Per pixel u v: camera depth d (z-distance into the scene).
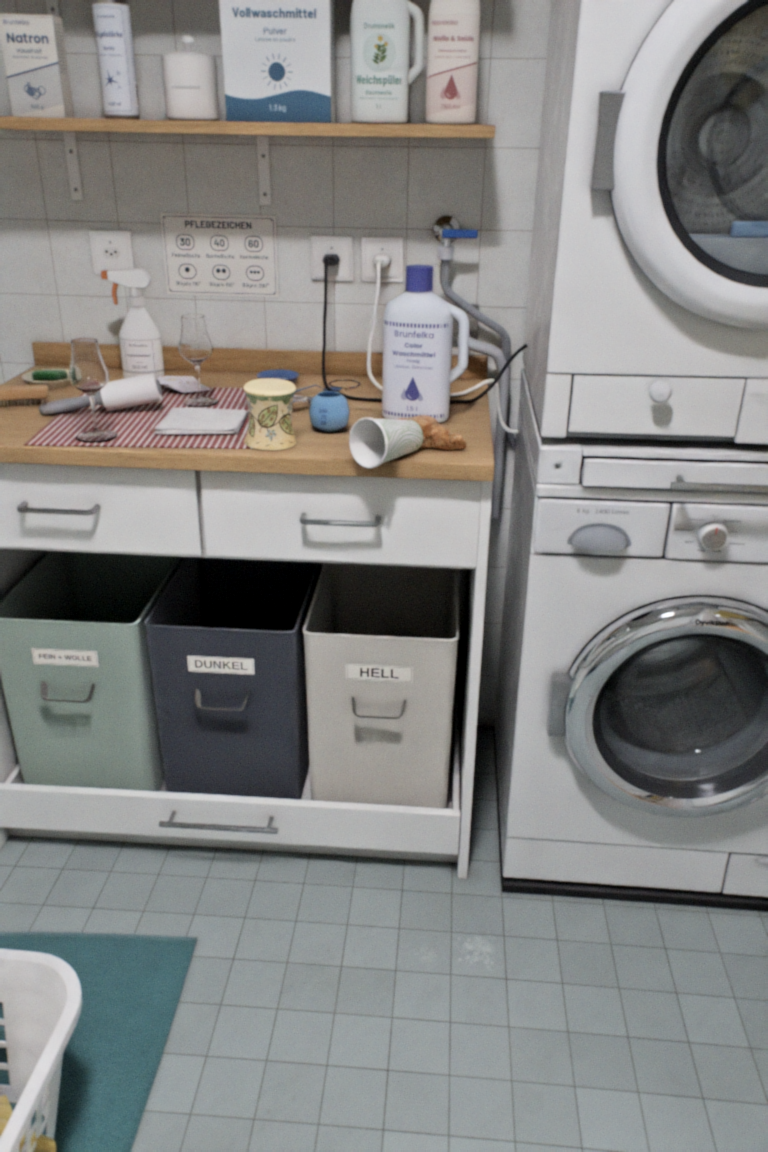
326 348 2.063
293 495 1.621
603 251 1.386
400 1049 1.597
